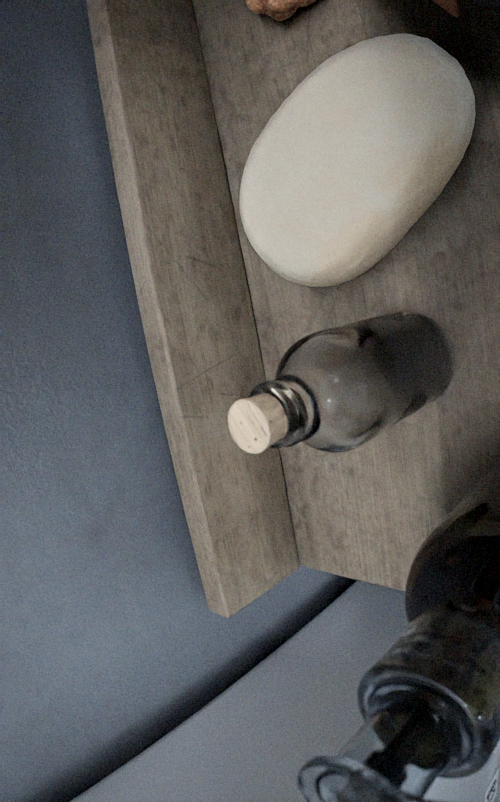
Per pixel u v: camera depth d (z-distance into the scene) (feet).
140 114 0.688
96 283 0.764
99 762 0.734
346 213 0.526
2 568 0.650
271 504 0.879
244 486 0.834
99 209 0.764
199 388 0.769
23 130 0.666
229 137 0.789
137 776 0.661
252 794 0.603
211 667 0.917
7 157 0.652
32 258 0.688
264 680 0.853
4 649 0.642
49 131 0.696
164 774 0.660
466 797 0.677
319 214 0.547
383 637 0.907
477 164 0.533
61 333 0.724
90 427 0.757
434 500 0.698
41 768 0.661
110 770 0.747
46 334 0.707
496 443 0.611
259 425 0.430
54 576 0.706
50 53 0.686
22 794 0.633
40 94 0.681
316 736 0.694
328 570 0.888
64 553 0.720
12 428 0.670
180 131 0.741
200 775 0.651
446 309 0.616
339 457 0.805
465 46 0.493
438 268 0.608
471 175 0.543
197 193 0.767
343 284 0.717
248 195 0.593
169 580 0.855
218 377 0.796
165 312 0.726
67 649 0.712
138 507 0.815
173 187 0.734
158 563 0.840
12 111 0.651
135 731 0.789
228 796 0.605
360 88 0.450
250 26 0.692
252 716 0.765
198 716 0.784
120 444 0.794
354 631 0.947
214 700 0.822
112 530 0.780
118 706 0.769
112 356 0.785
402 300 0.657
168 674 0.845
